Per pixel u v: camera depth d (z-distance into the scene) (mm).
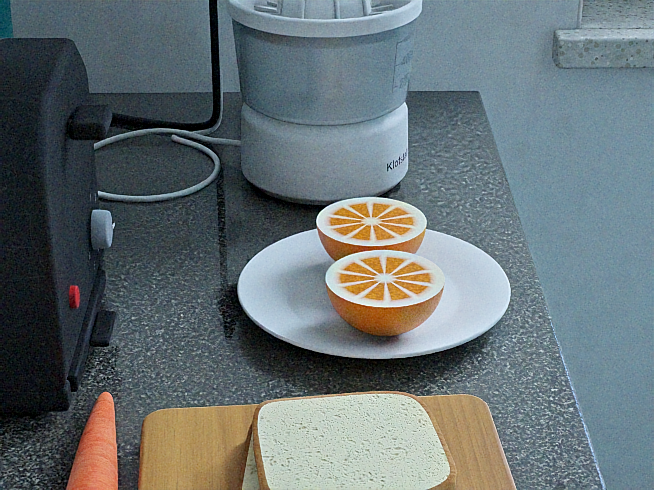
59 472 762
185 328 902
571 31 1260
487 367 859
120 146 1173
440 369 857
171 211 1059
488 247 1005
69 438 791
